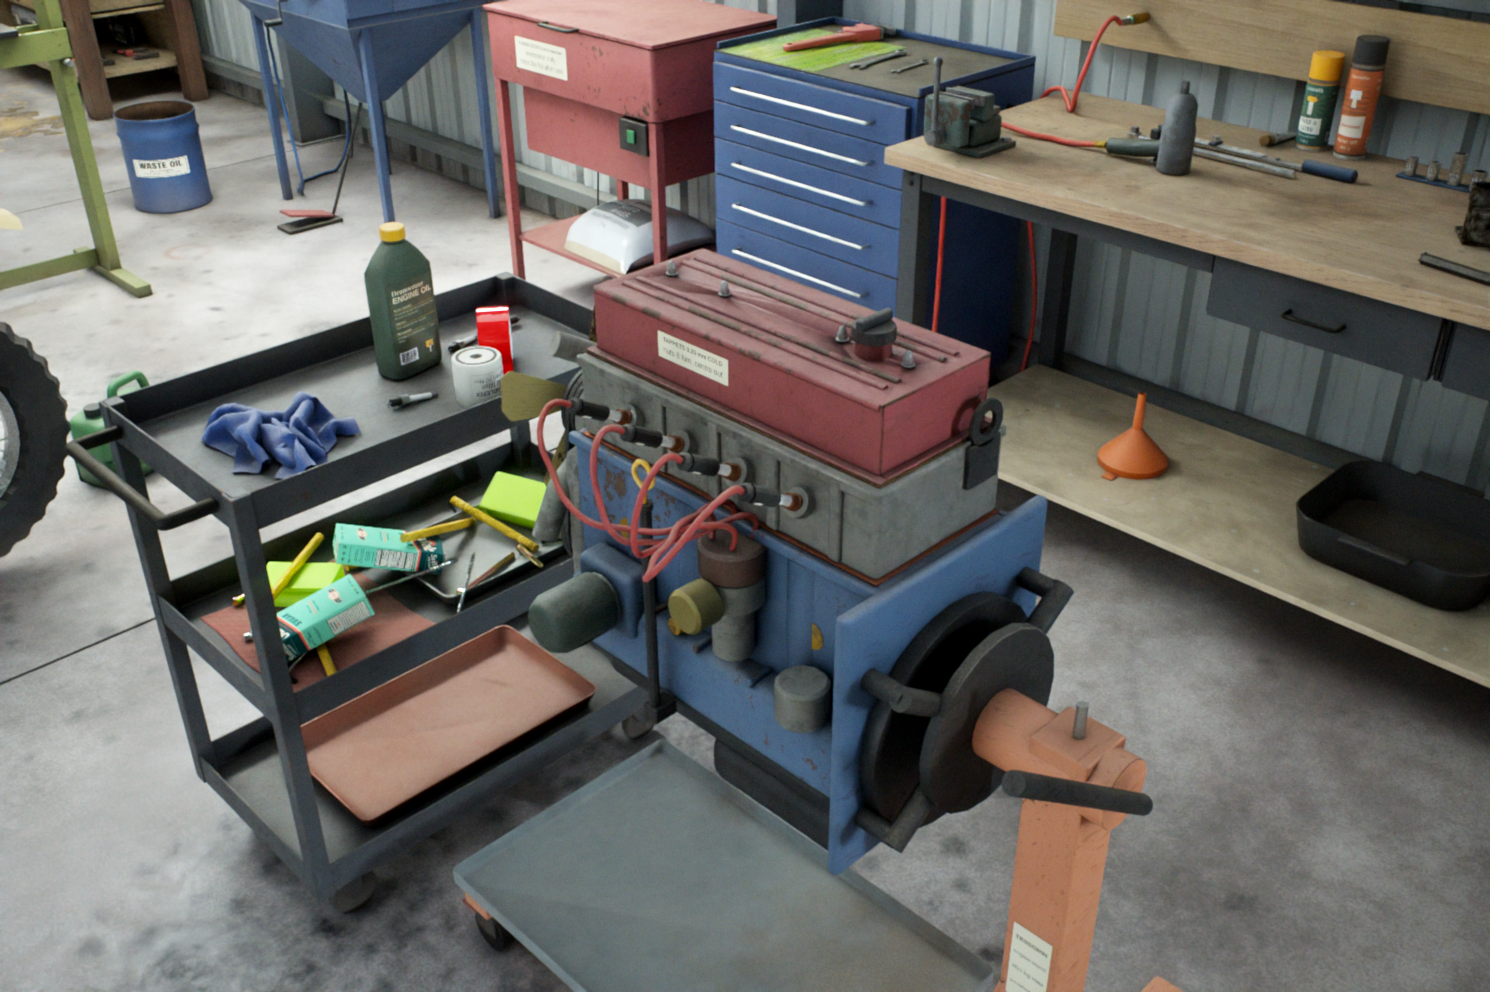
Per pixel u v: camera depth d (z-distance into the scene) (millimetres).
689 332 1491
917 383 1366
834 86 3386
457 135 5656
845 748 1430
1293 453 3409
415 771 2463
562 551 2443
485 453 2668
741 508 1514
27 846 2482
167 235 5206
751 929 2109
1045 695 1565
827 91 3381
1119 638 3008
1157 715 2785
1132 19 3208
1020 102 3511
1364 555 2823
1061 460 3303
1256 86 3222
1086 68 3187
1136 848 2469
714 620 1492
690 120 4057
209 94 6971
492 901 2158
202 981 2223
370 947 2282
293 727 2050
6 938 2300
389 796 2408
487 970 2240
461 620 2215
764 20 4018
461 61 5450
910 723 1466
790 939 2092
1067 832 1426
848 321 1488
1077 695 2840
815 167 3500
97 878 2415
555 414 3931
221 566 2346
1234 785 2609
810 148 3447
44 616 3091
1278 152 3007
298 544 2440
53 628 3052
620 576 1655
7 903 2366
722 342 1457
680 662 1638
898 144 3067
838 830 1483
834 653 1480
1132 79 3436
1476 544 2965
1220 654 2958
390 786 2430
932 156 2989
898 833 1464
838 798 1461
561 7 4185
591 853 2246
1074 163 2943
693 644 1623
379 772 2461
